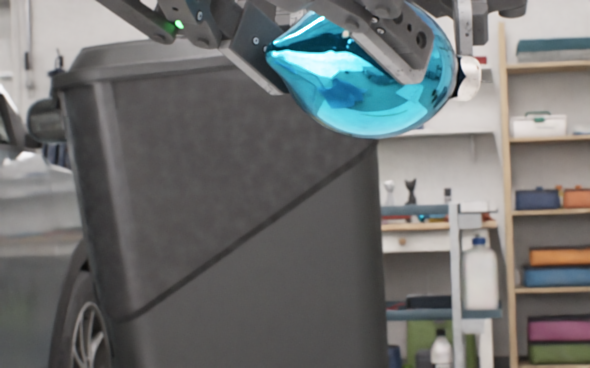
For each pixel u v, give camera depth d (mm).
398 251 7330
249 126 3096
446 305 5542
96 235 3095
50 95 8094
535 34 7919
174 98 3072
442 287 7952
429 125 7973
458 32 656
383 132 624
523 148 7917
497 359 7915
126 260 3071
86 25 8186
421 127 7730
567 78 7897
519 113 7922
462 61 645
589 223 7873
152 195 3071
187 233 3084
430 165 7969
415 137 7980
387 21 576
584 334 7551
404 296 7973
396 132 627
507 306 7913
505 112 7543
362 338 3157
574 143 7888
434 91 620
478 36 663
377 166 3193
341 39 606
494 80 7939
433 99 622
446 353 5135
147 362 3095
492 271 5115
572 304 7876
